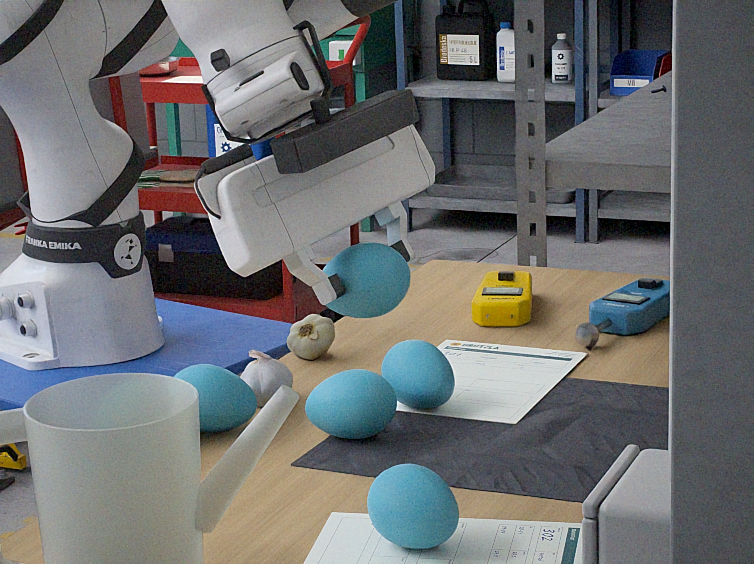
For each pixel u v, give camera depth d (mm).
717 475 603
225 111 1230
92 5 1634
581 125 2178
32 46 1584
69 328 1691
